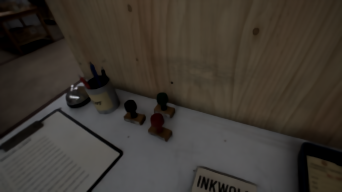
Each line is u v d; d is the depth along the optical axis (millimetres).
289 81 291
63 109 502
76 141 396
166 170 328
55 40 3984
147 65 430
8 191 310
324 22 218
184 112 451
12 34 3413
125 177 322
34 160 361
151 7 321
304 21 227
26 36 3531
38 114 493
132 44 407
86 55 528
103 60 503
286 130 362
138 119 419
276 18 241
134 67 459
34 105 1976
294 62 267
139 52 413
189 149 361
